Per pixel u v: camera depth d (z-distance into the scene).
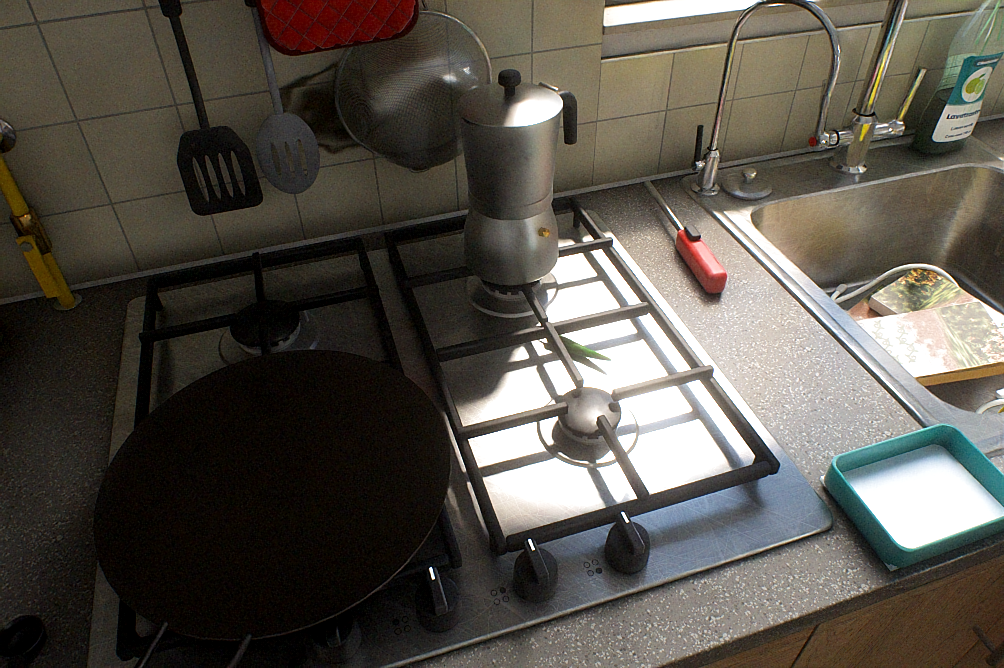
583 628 0.514
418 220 0.924
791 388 0.688
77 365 0.739
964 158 1.018
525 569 0.519
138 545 0.520
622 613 0.522
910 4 0.948
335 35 0.689
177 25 0.656
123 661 0.497
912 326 0.920
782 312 0.773
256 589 0.492
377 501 0.545
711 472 0.608
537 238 0.720
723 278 0.782
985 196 1.020
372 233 0.910
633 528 0.529
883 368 0.700
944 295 0.972
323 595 0.488
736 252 0.859
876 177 0.981
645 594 0.533
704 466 0.613
